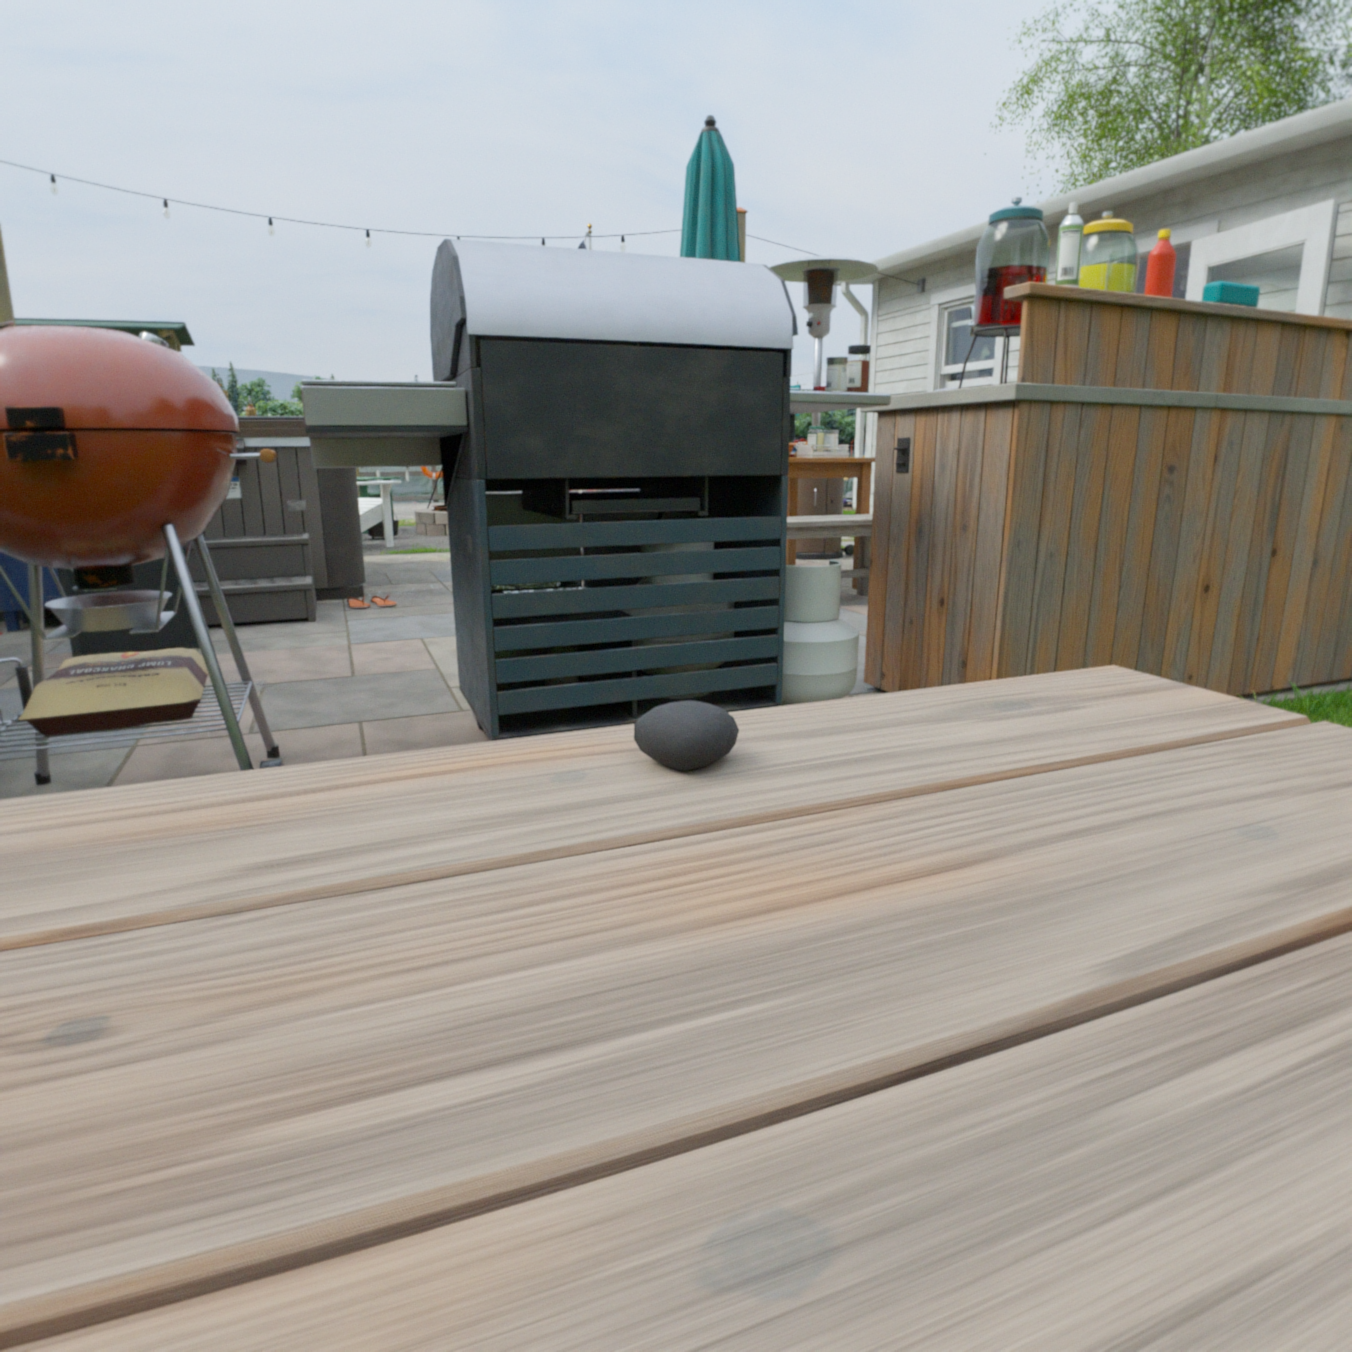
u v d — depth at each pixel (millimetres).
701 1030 216
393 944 255
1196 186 5013
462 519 2075
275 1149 177
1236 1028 213
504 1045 211
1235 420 2365
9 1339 141
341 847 319
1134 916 267
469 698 2265
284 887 289
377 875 298
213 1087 195
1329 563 2666
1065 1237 156
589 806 357
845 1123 185
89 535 1556
